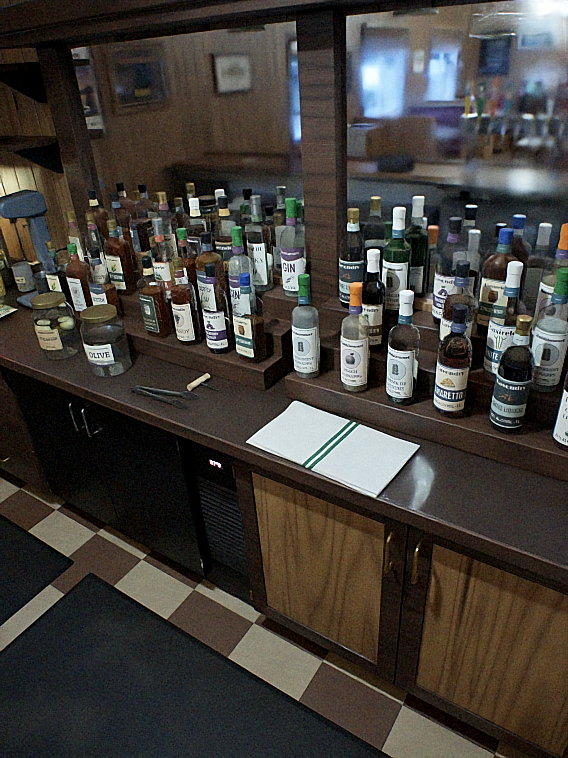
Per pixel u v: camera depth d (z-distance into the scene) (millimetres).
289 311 1825
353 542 1484
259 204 1753
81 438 2133
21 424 2364
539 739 1439
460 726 1677
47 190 2468
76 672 1904
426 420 1450
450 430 1422
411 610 1471
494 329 1360
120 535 2474
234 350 1844
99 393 1798
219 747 1664
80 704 1803
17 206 2284
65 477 2401
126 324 2086
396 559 1408
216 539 2001
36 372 1972
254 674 1869
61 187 2403
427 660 1548
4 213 2252
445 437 1441
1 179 2633
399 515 1281
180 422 1627
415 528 1318
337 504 1436
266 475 1548
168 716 1755
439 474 1359
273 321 1847
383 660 1658
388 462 1399
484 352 1505
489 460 1392
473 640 1400
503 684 1415
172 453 1809
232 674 1869
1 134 2467
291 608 1827
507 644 1338
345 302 1694
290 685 1829
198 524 1975
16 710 1793
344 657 1774
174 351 1911
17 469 2638
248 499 1653
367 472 1374
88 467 2221
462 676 1494
